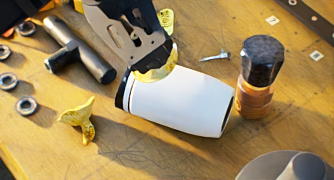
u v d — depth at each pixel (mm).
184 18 948
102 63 842
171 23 935
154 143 794
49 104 833
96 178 758
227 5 970
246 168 625
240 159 780
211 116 743
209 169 770
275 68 735
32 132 801
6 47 894
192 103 744
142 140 797
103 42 911
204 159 779
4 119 814
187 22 942
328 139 802
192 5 968
